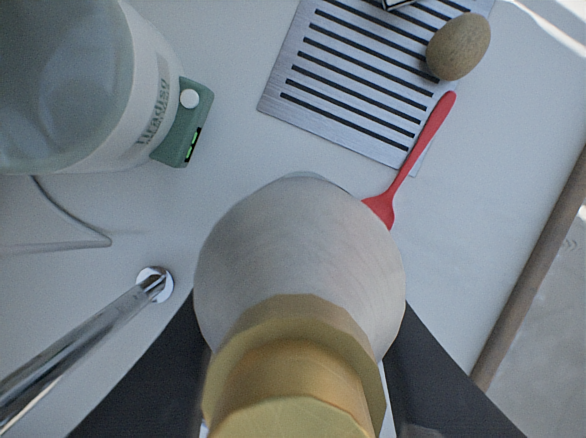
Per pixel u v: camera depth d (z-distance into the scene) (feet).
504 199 1.230
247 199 0.388
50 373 0.694
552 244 1.184
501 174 1.222
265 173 1.234
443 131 1.211
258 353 0.198
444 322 1.275
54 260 1.275
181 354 0.456
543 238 1.208
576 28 1.172
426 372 0.454
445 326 1.277
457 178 1.226
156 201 1.249
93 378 1.316
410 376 0.450
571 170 1.217
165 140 1.111
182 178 1.240
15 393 0.616
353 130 1.209
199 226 1.255
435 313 1.273
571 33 1.174
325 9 1.173
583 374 4.354
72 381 1.318
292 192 0.372
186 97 1.089
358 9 1.171
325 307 0.229
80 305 1.289
